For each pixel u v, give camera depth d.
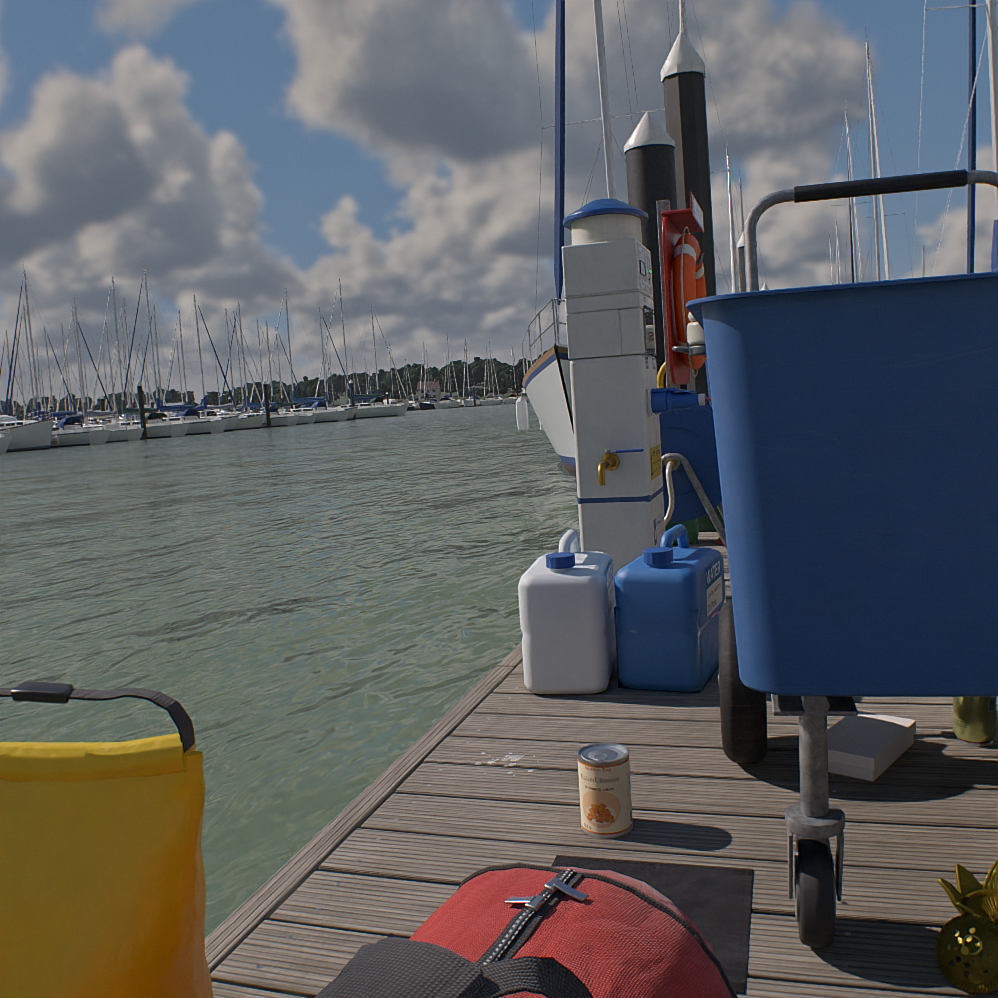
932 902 1.038
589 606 1.843
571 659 1.862
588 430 2.492
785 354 0.803
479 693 1.935
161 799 0.681
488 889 0.726
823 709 0.866
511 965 0.557
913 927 0.994
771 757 1.493
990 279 0.752
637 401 2.443
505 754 1.591
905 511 0.800
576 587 1.843
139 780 0.681
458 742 1.663
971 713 1.458
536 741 1.642
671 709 1.758
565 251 2.454
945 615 0.806
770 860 1.173
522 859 1.218
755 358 0.810
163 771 0.681
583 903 0.682
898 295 0.772
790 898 0.974
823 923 0.924
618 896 0.694
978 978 0.867
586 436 2.496
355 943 1.046
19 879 0.649
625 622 1.867
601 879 0.711
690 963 0.651
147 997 0.655
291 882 1.194
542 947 0.637
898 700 1.707
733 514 0.854
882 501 0.803
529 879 0.724
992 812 1.240
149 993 0.656
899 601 0.814
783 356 0.804
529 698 1.884
